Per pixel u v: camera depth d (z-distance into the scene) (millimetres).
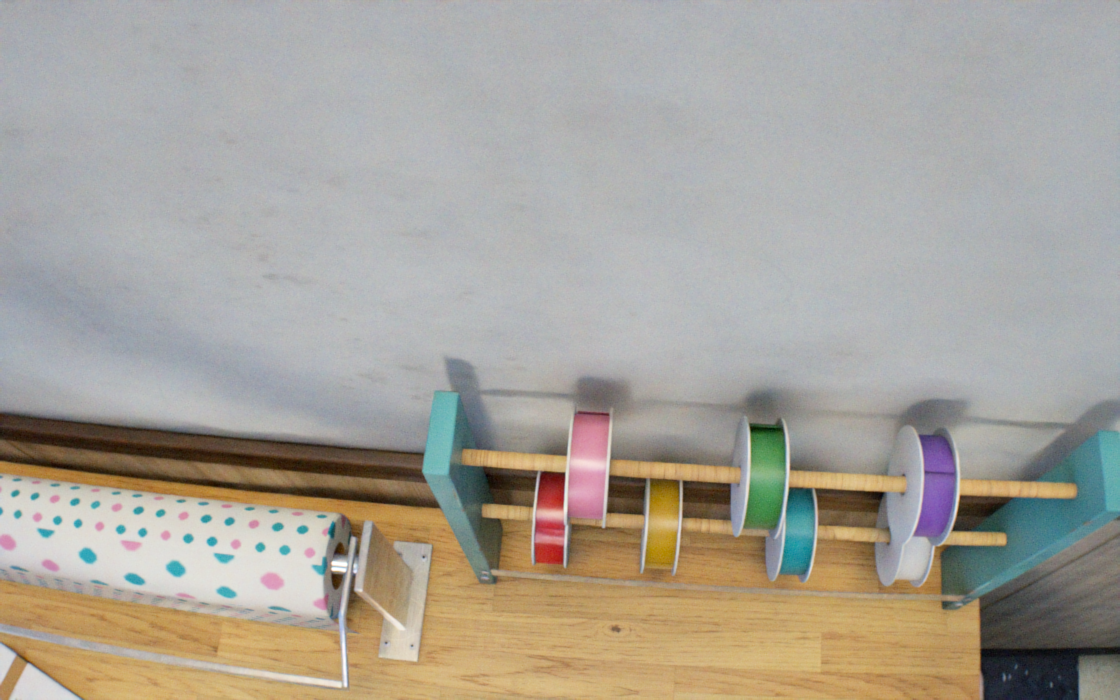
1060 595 1205
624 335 619
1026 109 379
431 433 652
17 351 756
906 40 356
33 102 444
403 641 942
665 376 670
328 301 616
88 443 919
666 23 366
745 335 601
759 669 911
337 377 732
